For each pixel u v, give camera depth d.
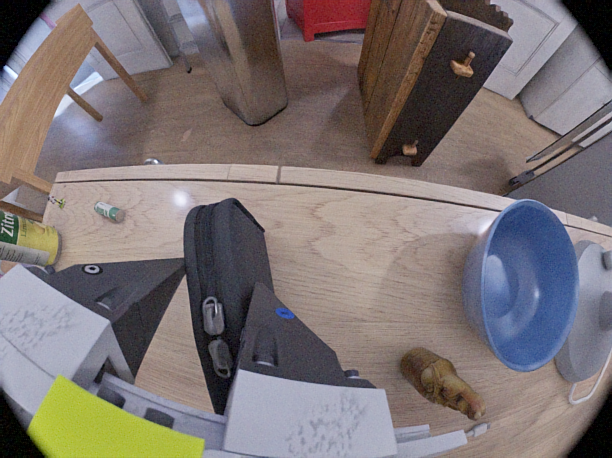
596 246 0.158
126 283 0.063
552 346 0.115
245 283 0.109
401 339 0.178
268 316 0.083
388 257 0.194
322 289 0.191
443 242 0.195
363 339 0.180
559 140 0.590
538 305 0.155
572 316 0.114
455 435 0.052
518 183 1.093
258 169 0.218
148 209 0.213
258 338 0.069
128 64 1.307
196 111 1.268
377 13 0.705
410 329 0.180
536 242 0.162
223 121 1.234
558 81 0.801
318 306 0.188
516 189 0.926
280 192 0.211
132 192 0.219
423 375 0.131
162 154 1.208
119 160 1.226
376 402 0.051
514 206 0.137
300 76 1.295
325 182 0.213
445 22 0.359
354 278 0.192
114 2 0.712
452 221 0.199
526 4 0.523
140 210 0.213
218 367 0.083
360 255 0.196
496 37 0.343
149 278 0.073
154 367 0.177
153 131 1.257
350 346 0.179
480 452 0.139
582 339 0.132
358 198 0.207
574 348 0.134
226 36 0.636
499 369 0.163
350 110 1.218
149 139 1.244
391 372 0.172
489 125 1.189
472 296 0.139
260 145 1.183
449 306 0.182
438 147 1.152
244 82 0.886
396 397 0.166
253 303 0.089
